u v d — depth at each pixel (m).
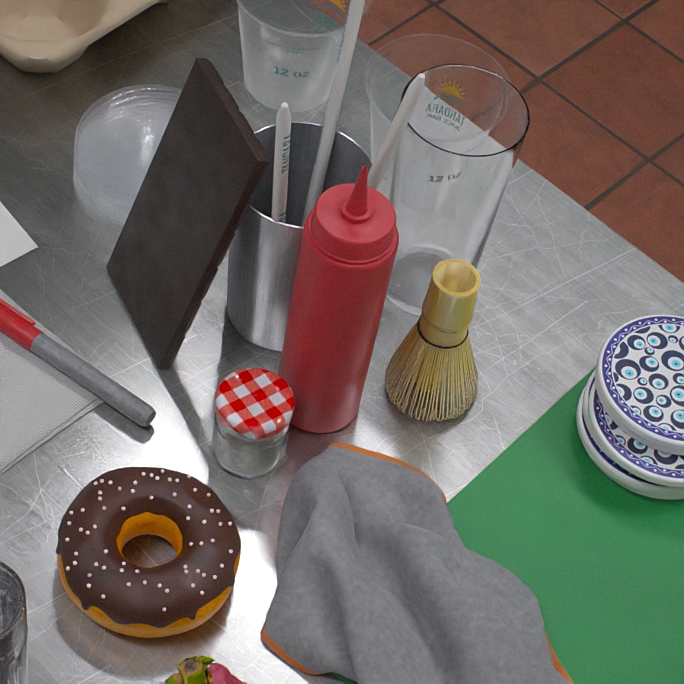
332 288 1.029
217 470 1.110
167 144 1.117
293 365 1.098
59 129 1.266
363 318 1.053
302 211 1.176
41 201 1.224
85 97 1.288
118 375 1.144
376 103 1.320
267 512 1.096
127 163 1.254
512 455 1.140
